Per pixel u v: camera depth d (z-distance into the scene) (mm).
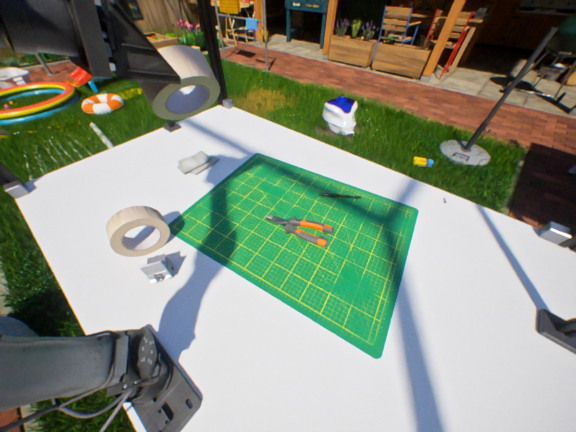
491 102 3171
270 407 353
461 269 515
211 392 366
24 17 201
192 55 329
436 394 364
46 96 3292
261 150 859
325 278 498
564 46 2780
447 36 3266
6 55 4234
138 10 5244
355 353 403
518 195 1863
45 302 1226
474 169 2105
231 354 402
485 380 376
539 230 588
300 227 597
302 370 386
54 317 1175
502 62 4542
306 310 451
